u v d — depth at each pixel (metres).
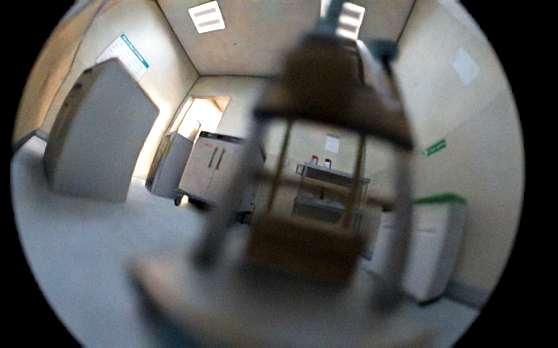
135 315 0.120
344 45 0.236
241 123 2.401
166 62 1.872
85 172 0.394
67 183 0.264
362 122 0.300
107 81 0.372
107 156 0.553
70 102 0.264
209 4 1.116
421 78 0.718
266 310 0.173
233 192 0.318
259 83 2.618
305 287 0.280
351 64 0.185
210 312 0.133
